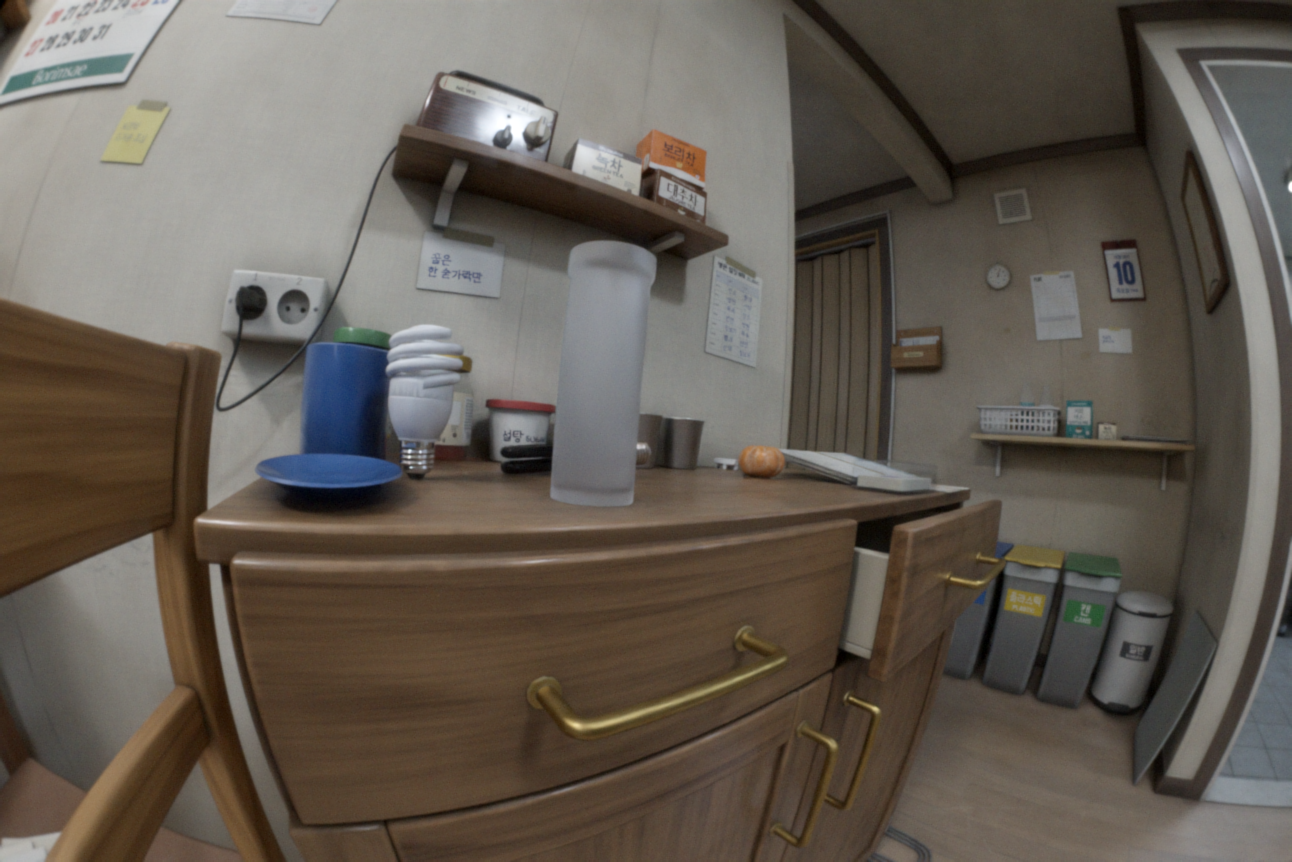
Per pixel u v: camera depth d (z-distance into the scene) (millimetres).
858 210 2181
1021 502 1490
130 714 199
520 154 440
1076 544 1273
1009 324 1555
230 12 210
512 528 180
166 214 250
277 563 112
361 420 286
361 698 127
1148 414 1057
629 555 202
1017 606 1205
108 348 83
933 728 1050
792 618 283
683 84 700
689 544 226
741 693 256
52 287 142
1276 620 284
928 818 678
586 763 189
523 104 452
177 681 136
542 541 187
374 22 361
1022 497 1488
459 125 406
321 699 117
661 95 672
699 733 236
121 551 236
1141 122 804
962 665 1335
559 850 183
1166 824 302
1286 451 328
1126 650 868
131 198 208
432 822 138
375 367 293
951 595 388
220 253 311
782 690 284
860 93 1204
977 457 1669
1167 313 965
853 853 494
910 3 852
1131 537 1081
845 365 2333
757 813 296
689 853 249
